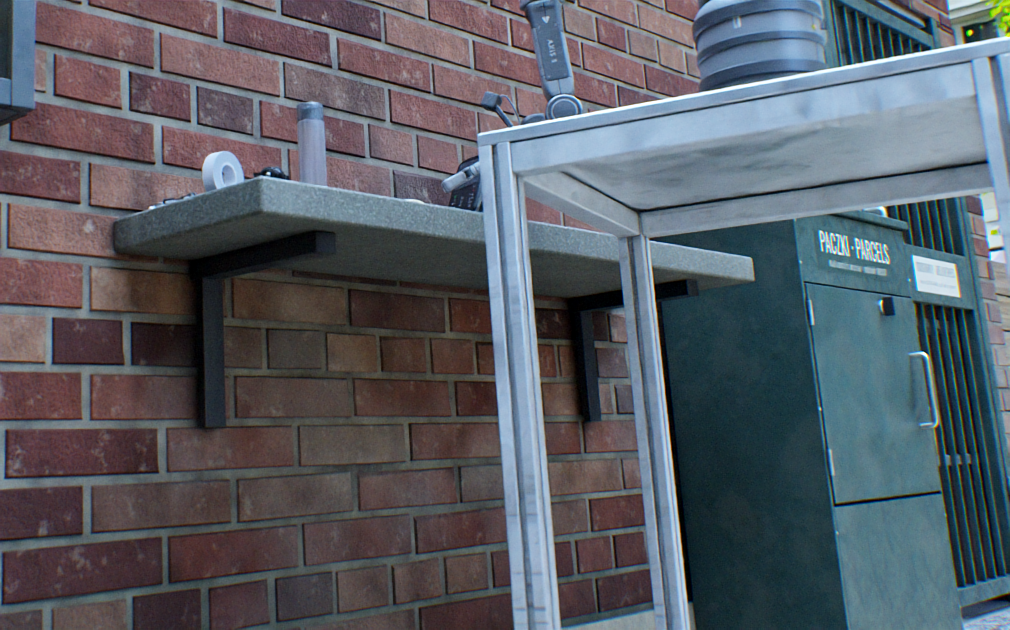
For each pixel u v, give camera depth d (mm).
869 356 2800
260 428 1982
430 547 2198
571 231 2114
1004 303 4585
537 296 2566
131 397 1823
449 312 2364
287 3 2217
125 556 1763
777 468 2624
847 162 1746
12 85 1645
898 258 3033
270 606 1931
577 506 2519
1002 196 1268
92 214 1840
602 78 2916
